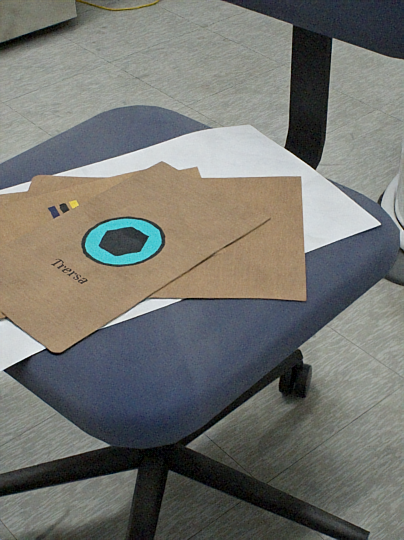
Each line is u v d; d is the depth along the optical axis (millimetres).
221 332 847
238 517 1245
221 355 827
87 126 1149
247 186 1031
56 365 823
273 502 1143
